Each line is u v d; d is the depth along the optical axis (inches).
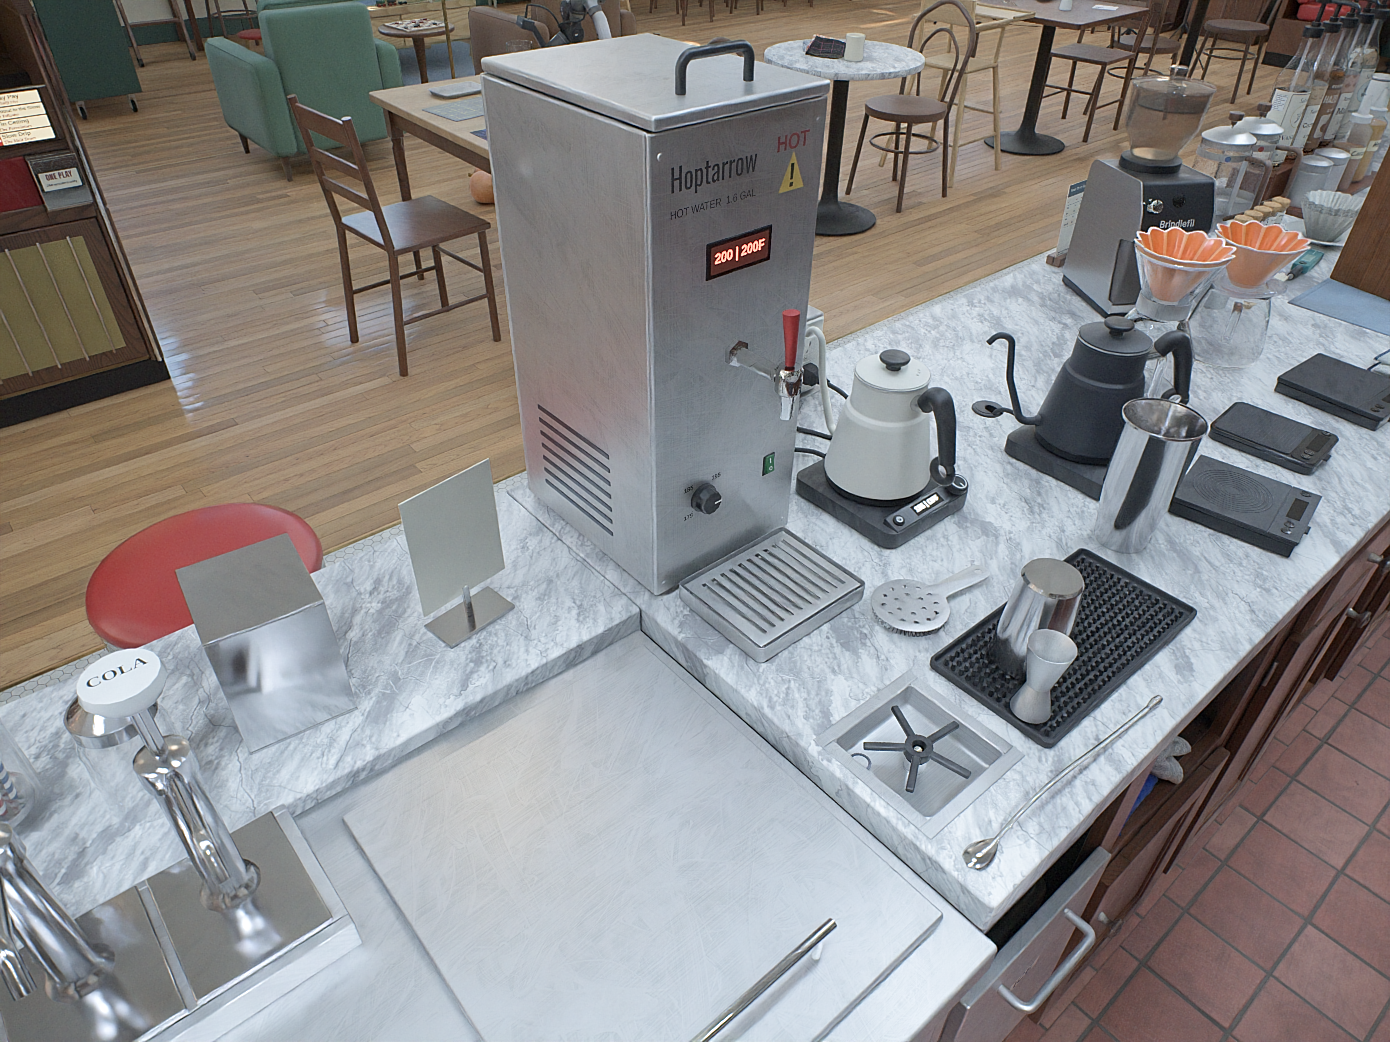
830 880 31.73
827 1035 28.28
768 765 35.49
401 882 31.50
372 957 30.02
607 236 33.80
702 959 29.53
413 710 37.12
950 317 66.00
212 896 29.45
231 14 314.09
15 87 104.73
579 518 45.02
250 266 162.19
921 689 38.19
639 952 29.68
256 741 35.07
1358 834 74.86
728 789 34.61
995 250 171.72
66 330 118.76
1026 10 195.08
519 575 43.63
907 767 36.22
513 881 31.58
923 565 44.52
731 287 35.62
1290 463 50.94
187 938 28.81
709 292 34.98
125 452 116.14
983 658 39.48
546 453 45.00
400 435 119.91
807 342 54.43
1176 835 58.42
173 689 37.85
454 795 34.27
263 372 132.55
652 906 30.92
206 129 227.79
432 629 40.41
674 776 35.04
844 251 170.54
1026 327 64.87
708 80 33.28
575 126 32.65
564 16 130.81
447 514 37.52
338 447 117.57
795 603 41.08
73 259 115.55
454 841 32.76
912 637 40.67
